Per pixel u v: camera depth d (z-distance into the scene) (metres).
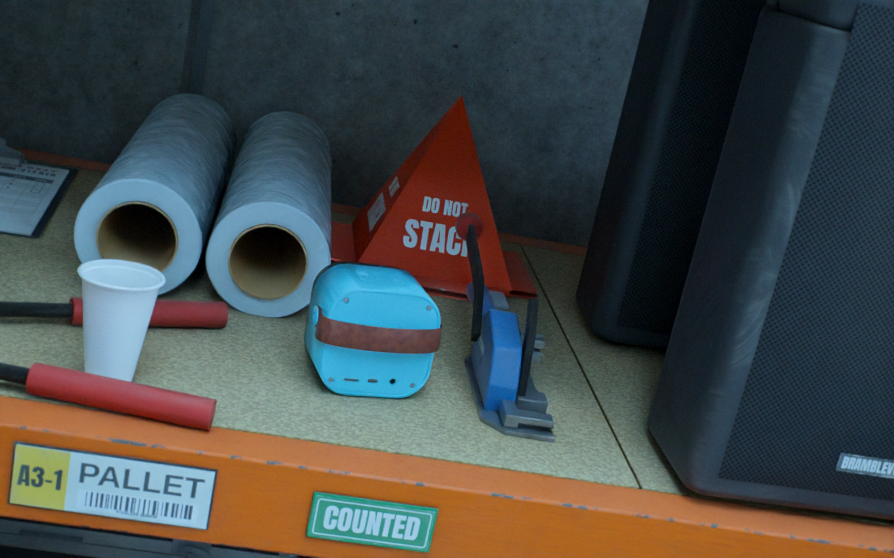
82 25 1.747
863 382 1.039
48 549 1.446
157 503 0.983
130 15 1.749
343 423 1.079
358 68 1.802
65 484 0.970
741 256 1.024
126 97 1.785
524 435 1.128
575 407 1.225
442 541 1.021
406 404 1.147
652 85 1.339
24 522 1.433
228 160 1.580
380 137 1.837
